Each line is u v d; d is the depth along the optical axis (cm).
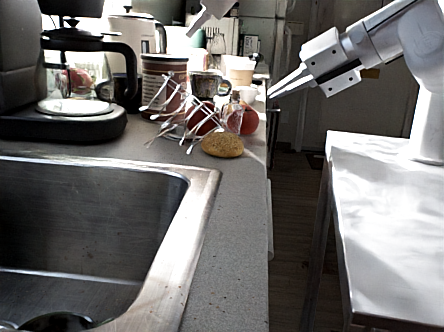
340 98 411.3
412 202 77.8
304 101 413.3
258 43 299.6
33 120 72.3
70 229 66.7
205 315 32.9
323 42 72.0
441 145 102.2
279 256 228.0
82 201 65.4
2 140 73.7
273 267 217.0
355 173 91.8
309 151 428.8
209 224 48.0
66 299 62.8
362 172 92.8
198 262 40.2
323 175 130.7
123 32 108.4
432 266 56.2
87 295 64.0
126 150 73.0
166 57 89.0
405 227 67.2
